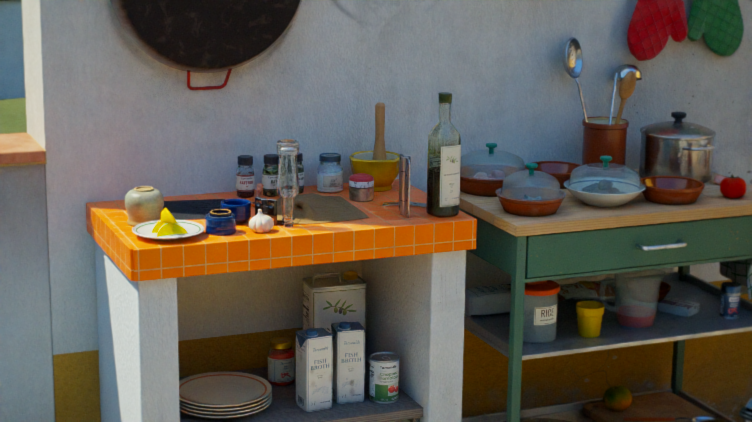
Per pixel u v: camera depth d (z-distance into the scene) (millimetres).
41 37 3585
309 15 3825
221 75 3773
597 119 4130
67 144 3666
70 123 3657
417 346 3724
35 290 3716
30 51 3734
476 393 4259
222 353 3941
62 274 3733
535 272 3643
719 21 4237
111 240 3467
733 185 3862
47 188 3671
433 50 3976
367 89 3930
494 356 4255
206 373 3791
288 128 3872
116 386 3634
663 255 3772
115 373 3633
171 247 3322
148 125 3731
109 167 3718
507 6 4028
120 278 3496
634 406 4281
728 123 4379
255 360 3981
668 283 4312
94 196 3720
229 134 3815
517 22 4050
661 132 4033
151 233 3391
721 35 4250
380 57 3924
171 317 3384
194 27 3638
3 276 3678
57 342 3766
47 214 3685
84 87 3651
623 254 3727
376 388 3733
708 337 4522
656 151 4040
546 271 3654
